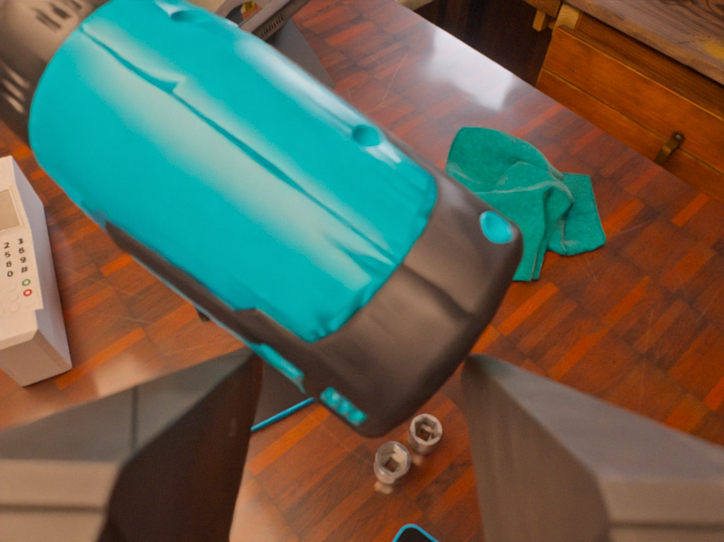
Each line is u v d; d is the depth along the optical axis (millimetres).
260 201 121
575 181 703
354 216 121
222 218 123
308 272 121
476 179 698
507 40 1902
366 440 509
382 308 119
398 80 811
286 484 485
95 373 538
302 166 123
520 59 1903
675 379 554
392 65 832
